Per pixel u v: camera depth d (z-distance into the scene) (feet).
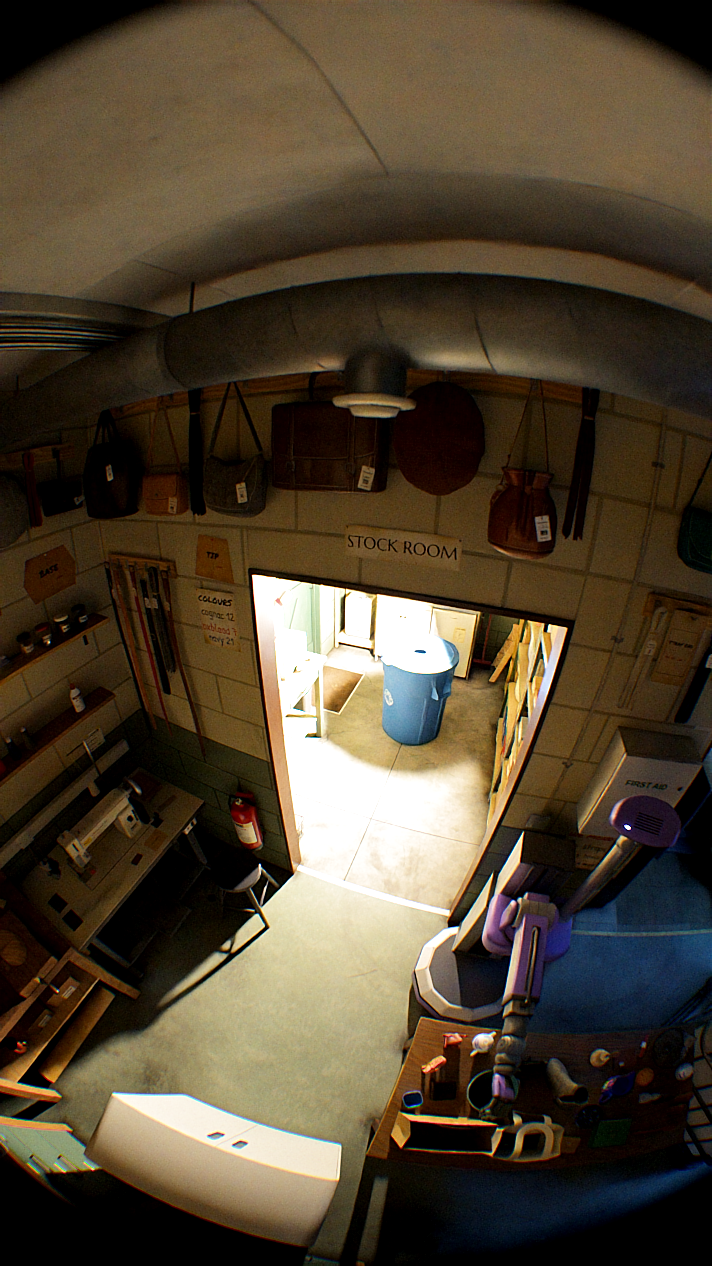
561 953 3.150
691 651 2.935
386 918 6.494
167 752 6.986
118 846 4.985
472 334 1.365
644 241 0.856
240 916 6.270
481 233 1.231
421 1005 4.736
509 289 1.205
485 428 3.017
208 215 1.041
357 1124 2.516
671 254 0.851
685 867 6.480
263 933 5.992
